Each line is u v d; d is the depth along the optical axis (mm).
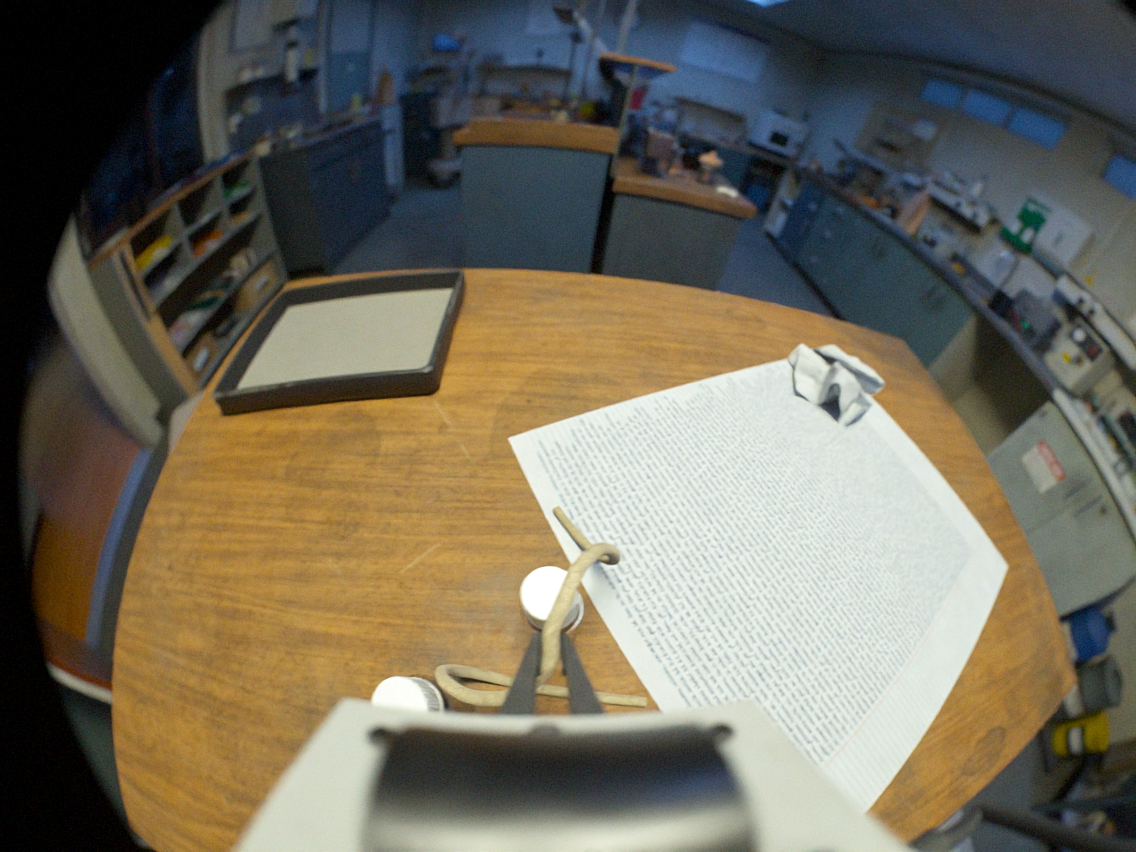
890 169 2396
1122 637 986
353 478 267
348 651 195
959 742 262
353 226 1697
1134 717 756
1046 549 1196
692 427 404
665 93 3094
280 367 291
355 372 319
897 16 1087
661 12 2181
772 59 2740
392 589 232
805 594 324
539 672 129
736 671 270
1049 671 337
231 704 128
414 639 219
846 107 2653
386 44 1396
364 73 1387
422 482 287
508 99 2496
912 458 492
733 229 1419
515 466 322
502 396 362
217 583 168
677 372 451
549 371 398
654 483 351
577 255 1411
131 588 108
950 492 477
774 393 479
